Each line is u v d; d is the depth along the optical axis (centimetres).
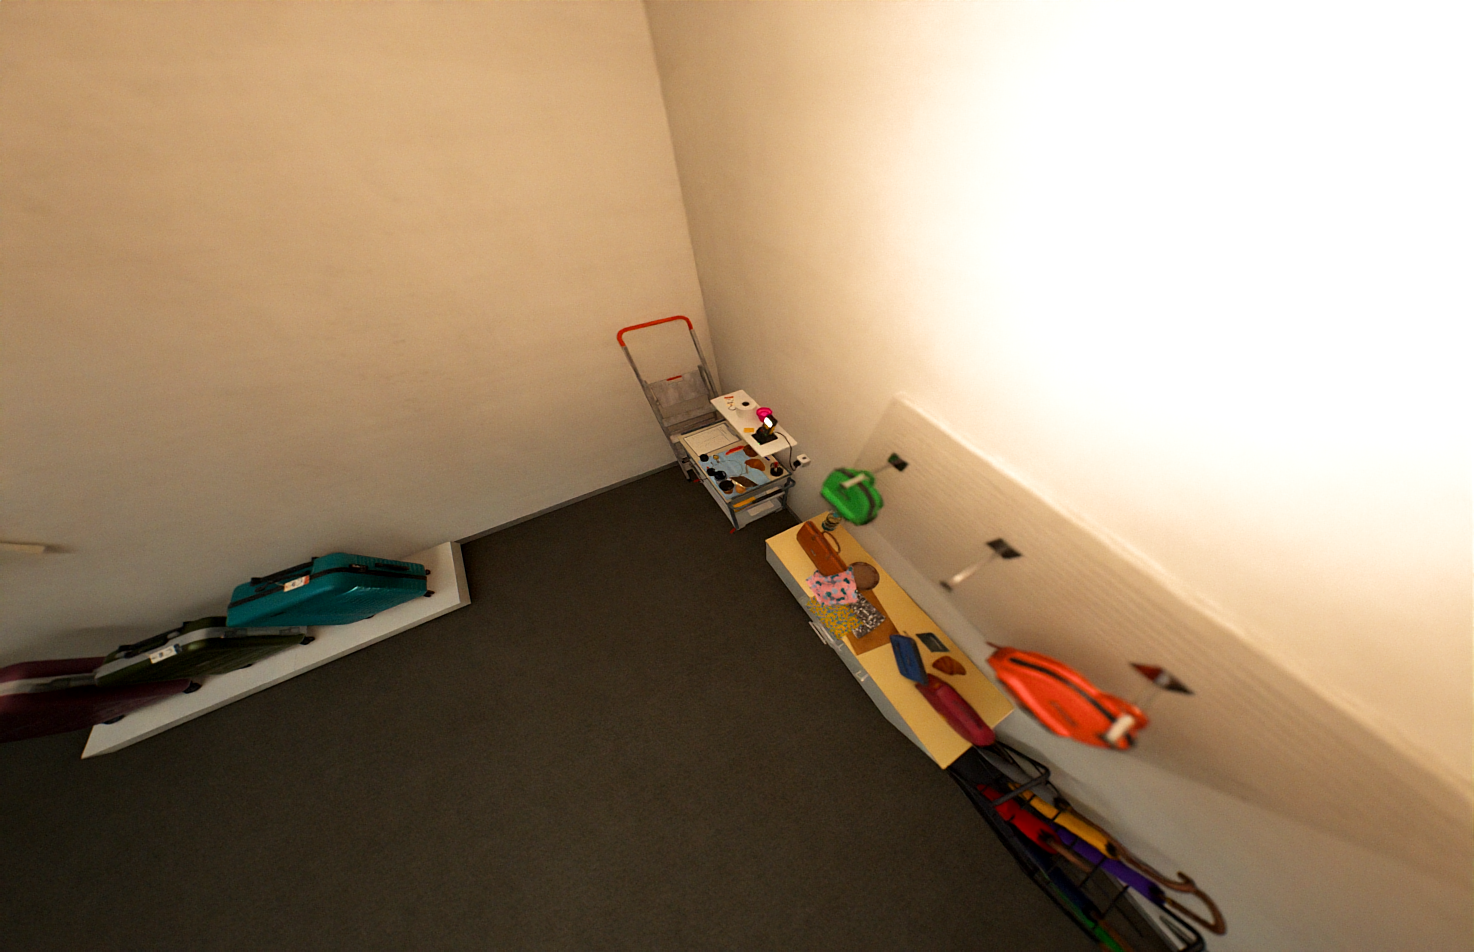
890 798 178.8
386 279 115.2
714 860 164.5
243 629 179.5
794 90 70.1
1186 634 63.4
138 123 74.9
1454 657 41.0
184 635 165.8
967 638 146.4
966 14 44.3
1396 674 45.8
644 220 135.8
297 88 79.9
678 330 188.6
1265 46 30.5
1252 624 56.4
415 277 118.2
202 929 149.7
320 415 141.2
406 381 145.5
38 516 126.0
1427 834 50.4
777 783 181.8
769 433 176.0
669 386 216.3
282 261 101.2
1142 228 42.3
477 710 199.2
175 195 84.2
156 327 100.7
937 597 148.1
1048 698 80.4
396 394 148.1
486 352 150.7
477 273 125.3
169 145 78.6
